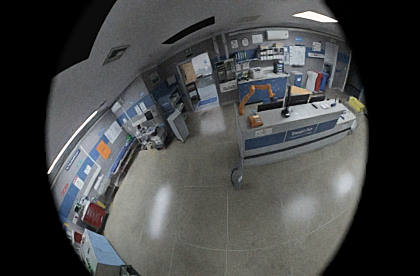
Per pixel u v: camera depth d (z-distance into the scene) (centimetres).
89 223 124.3
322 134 111.4
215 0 67.9
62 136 56.1
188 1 57.8
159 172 280.1
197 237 138.3
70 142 116.1
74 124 88.3
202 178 222.6
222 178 206.1
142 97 294.7
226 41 265.8
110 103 308.7
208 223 151.7
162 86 362.1
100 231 156.7
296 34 180.1
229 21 163.5
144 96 292.1
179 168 266.1
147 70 275.6
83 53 24.8
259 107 142.0
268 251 86.7
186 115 432.9
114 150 335.8
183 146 324.8
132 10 33.3
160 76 350.3
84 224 115.5
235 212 150.5
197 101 552.8
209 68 628.8
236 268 86.8
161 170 283.2
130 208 212.7
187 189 214.6
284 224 101.5
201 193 198.0
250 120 127.4
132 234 155.7
